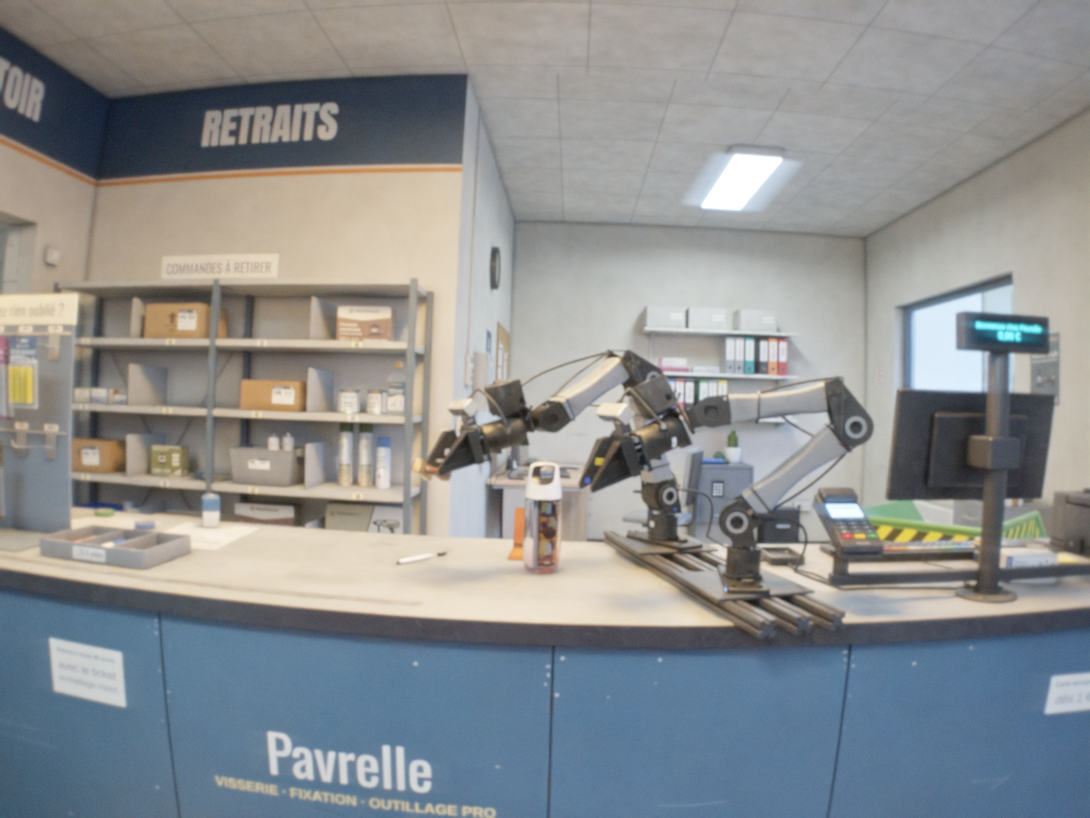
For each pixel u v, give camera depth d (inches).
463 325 146.06
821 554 65.71
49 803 44.96
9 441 57.10
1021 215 151.87
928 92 129.01
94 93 131.49
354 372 135.35
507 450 253.54
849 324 252.18
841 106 141.33
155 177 136.81
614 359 61.01
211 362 120.00
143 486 135.77
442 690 44.62
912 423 51.12
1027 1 90.79
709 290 253.25
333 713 44.71
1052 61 107.39
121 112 137.24
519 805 44.40
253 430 135.52
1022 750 43.79
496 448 55.67
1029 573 47.68
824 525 48.63
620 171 195.85
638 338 253.40
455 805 44.47
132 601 44.32
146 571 48.87
